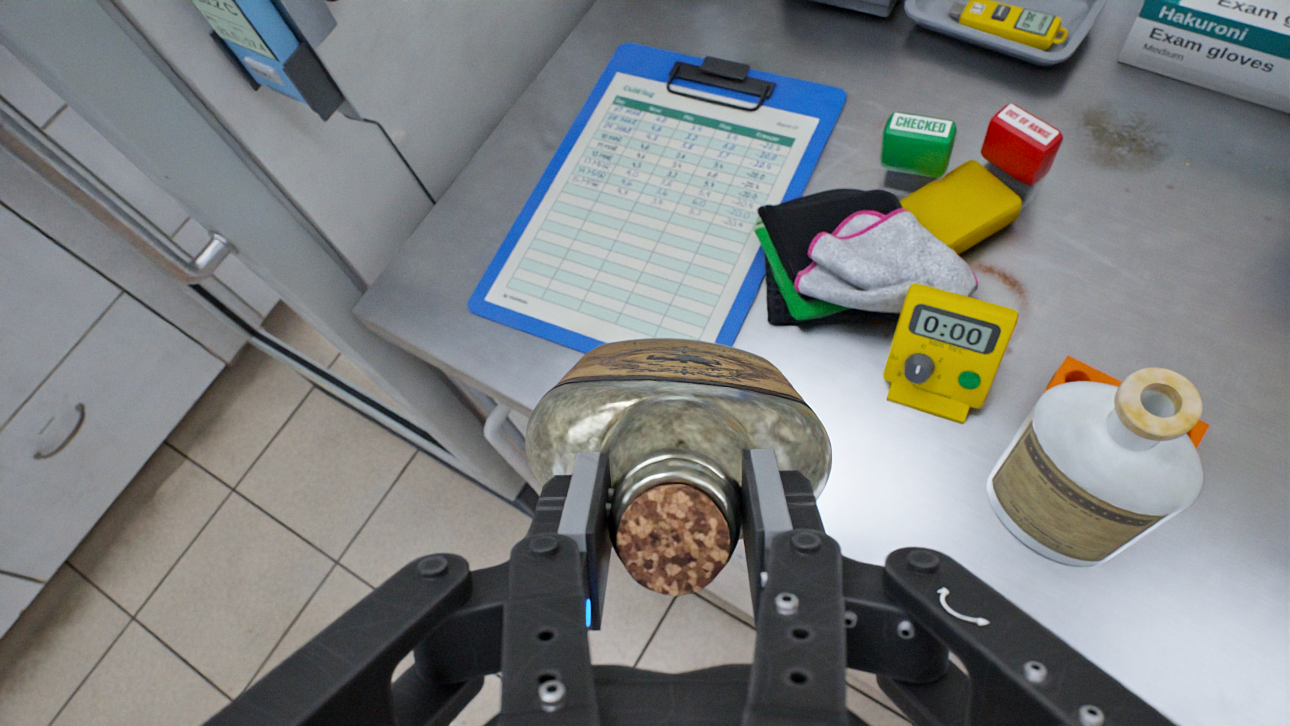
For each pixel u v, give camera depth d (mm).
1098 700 109
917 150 639
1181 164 664
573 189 753
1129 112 692
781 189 715
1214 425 579
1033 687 112
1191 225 642
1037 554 565
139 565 1697
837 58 767
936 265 625
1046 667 115
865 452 613
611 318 692
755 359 315
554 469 224
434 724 139
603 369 256
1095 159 679
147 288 1495
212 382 1851
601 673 121
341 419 1755
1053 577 557
